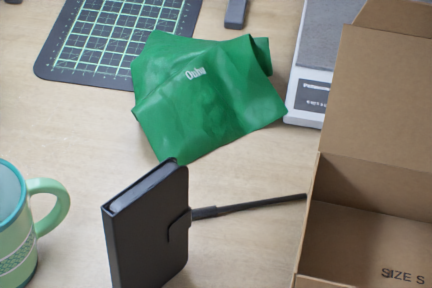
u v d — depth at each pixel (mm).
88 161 768
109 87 842
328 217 728
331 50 845
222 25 931
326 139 677
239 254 697
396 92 633
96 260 686
